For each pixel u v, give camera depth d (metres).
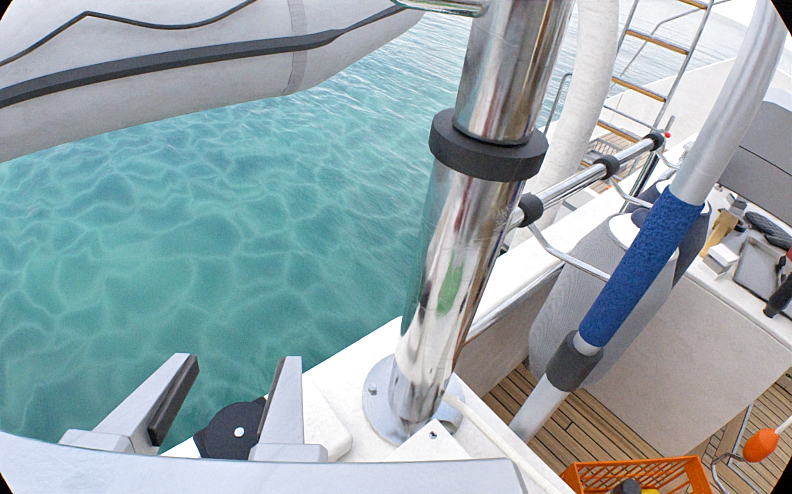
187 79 0.898
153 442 0.080
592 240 0.658
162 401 0.086
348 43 1.176
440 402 0.398
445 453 0.344
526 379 1.383
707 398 1.014
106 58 0.753
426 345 0.316
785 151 0.776
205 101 0.994
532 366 0.857
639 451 1.200
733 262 0.919
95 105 0.796
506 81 0.185
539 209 0.494
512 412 1.279
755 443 0.589
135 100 0.854
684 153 1.135
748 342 0.883
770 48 0.156
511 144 0.207
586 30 0.802
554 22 0.168
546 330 0.766
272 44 0.967
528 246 0.960
